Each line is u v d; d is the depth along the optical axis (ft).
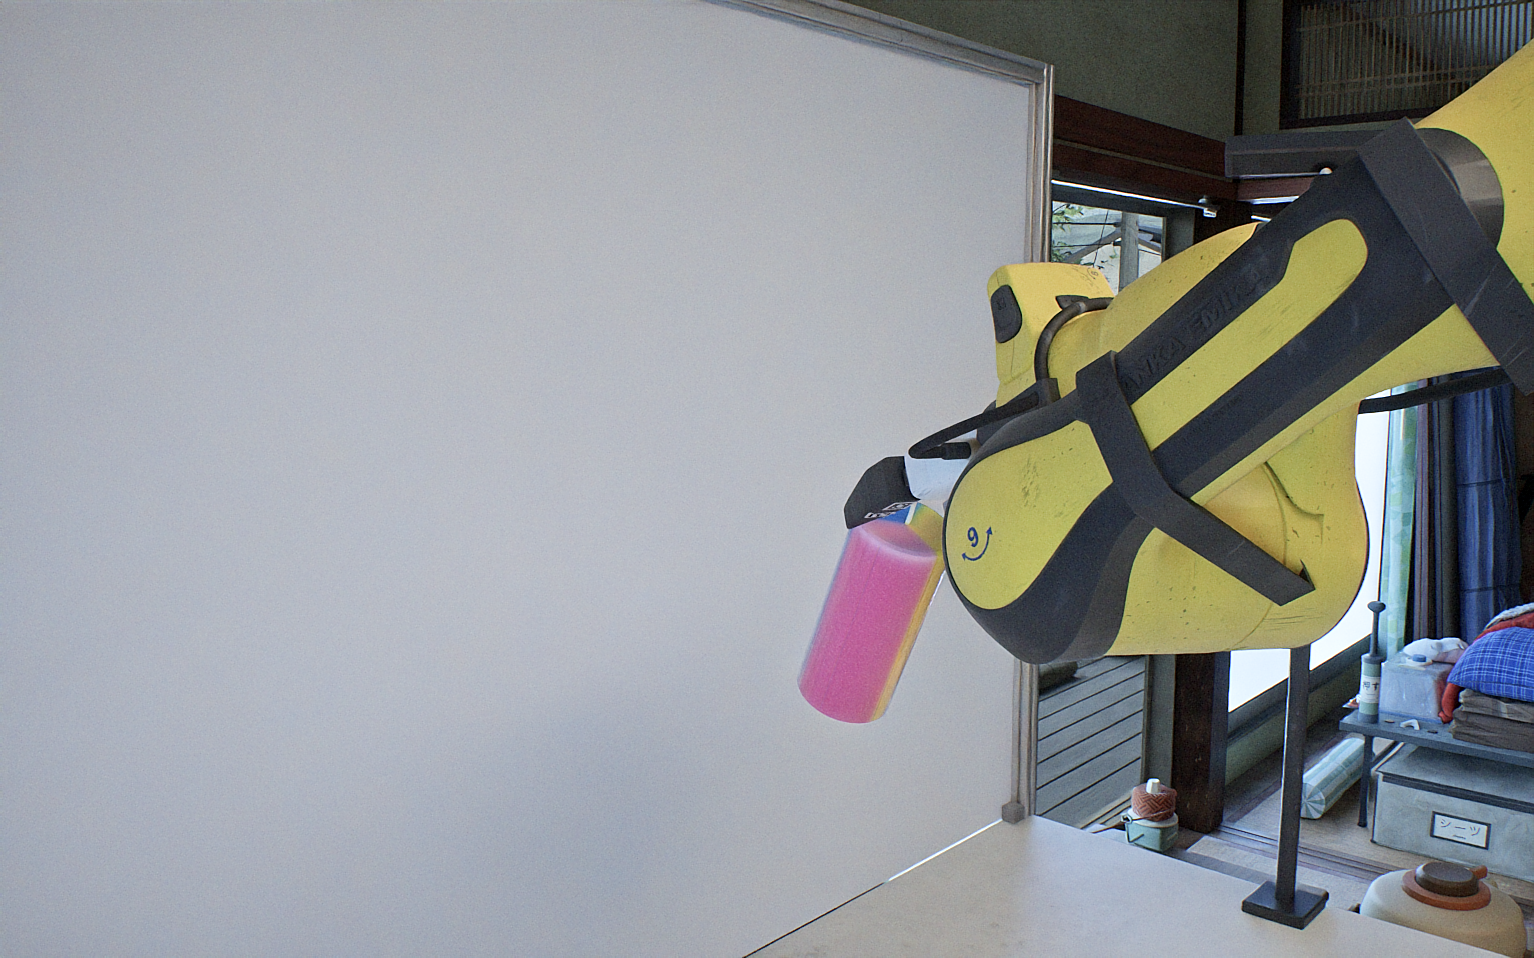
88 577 2.134
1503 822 10.104
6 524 2.028
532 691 2.869
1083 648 1.529
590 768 3.019
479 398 2.696
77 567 2.119
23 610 2.058
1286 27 10.074
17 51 1.974
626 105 2.929
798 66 3.356
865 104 3.577
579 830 3.010
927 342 3.901
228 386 2.292
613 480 2.994
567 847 2.987
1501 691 10.218
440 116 2.569
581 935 3.043
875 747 3.877
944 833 4.210
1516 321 1.128
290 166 2.343
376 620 2.558
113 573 2.165
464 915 2.781
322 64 2.371
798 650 3.562
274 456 2.368
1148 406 1.375
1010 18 7.682
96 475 2.131
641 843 3.167
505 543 2.778
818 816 3.694
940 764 4.157
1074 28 8.277
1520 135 1.114
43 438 2.061
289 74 2.325
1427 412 14.775
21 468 2.039
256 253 2.309
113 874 2.200
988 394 4.185
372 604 2.548
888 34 3.526
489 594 2.758
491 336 2.705
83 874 2.160
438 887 2.724
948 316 3.974
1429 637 15.076
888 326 3.746
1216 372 1.303
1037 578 1.485
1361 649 15.488
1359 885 10.054
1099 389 1.418
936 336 3.935
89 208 2.084
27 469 2.046
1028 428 1.541
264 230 2.317
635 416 3.029
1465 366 1.198
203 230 2.233
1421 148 1.143
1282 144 3.492
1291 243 1.247
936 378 3.954
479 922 2.813
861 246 3.618
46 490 2.071
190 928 2.314
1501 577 14.927
